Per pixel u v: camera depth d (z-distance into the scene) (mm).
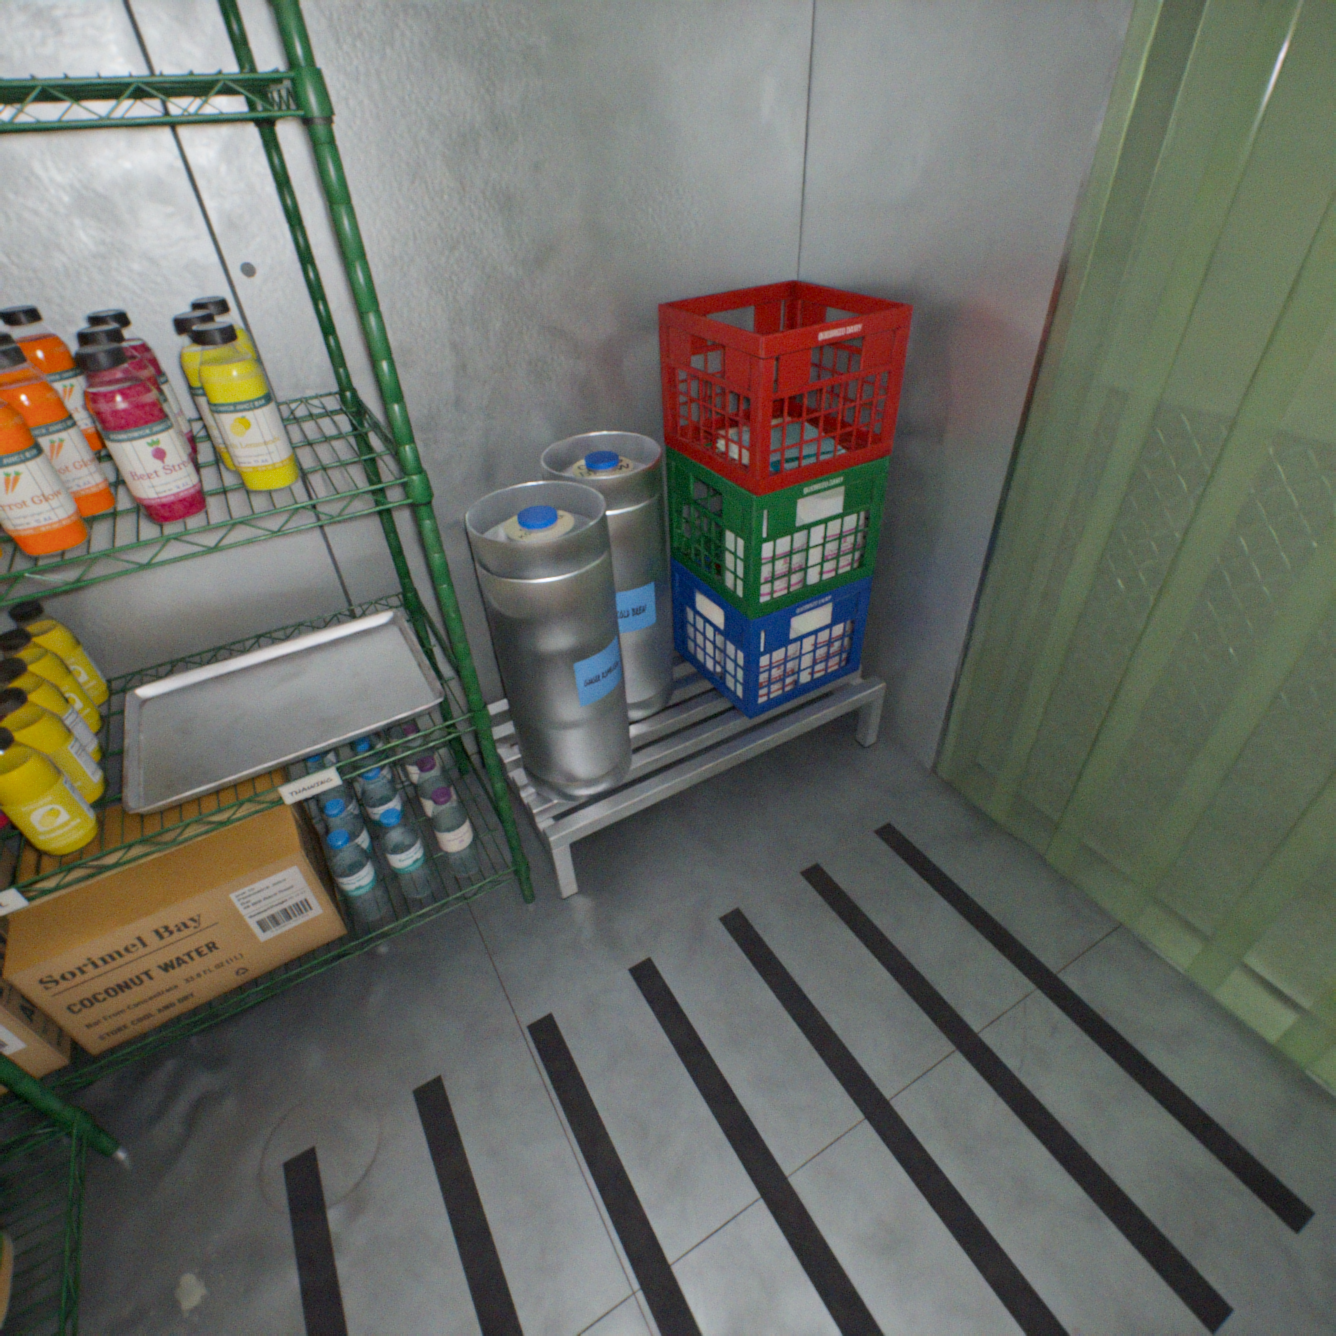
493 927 1491
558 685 1296
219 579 1310
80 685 1135
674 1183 1123
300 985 1408
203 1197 1136
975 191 1180
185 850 1175
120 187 990
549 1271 1045
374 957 1449
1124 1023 1285
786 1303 1006
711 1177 1128
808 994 1351
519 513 1220
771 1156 1146
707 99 1312
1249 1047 1244
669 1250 1058
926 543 1536
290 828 1200
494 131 1174
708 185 1392
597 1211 1099
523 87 1163
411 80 1088
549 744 1388
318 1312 1019
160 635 1309
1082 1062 1237
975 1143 1149
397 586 1491
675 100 1286
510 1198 1117
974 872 1546
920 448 1462
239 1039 1330
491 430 1423
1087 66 984
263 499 1280
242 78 663
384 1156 1170
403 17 1047
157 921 1093
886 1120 1179
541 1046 1296
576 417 1499
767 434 1249
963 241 1228
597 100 1225
